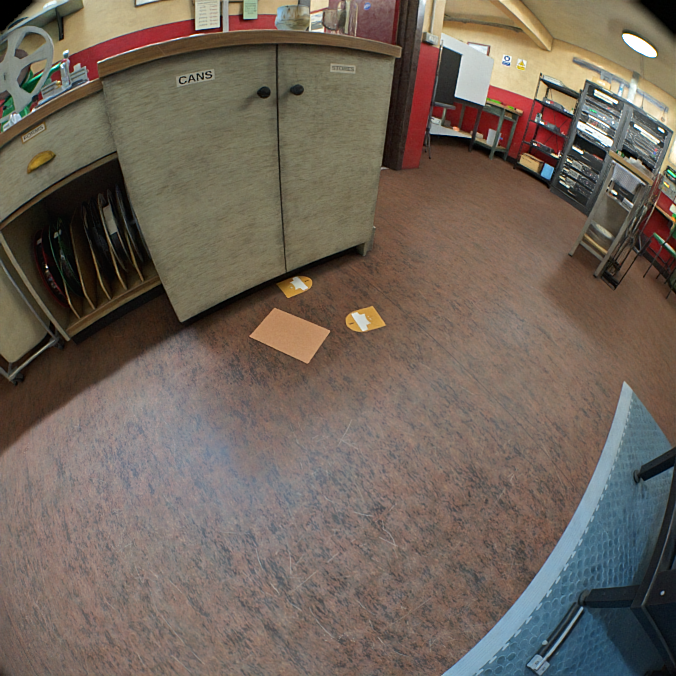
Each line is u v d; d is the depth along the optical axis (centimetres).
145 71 29.0
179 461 69.0
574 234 185.9
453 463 73.3
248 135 57.0
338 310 104.3
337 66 51.8
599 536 54.3
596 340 106.8
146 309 101.4
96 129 42.7
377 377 88.7
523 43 166.6
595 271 142.9
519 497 66.5
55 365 82.2
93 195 91.0
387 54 52.1
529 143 258.1
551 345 101.7
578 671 25.0
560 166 231.4
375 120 73.2
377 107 69.3
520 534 59.9
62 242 67.7
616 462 69.3
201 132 49.1
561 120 216.0
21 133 24.5
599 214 143.6
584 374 93.7
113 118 32.8
